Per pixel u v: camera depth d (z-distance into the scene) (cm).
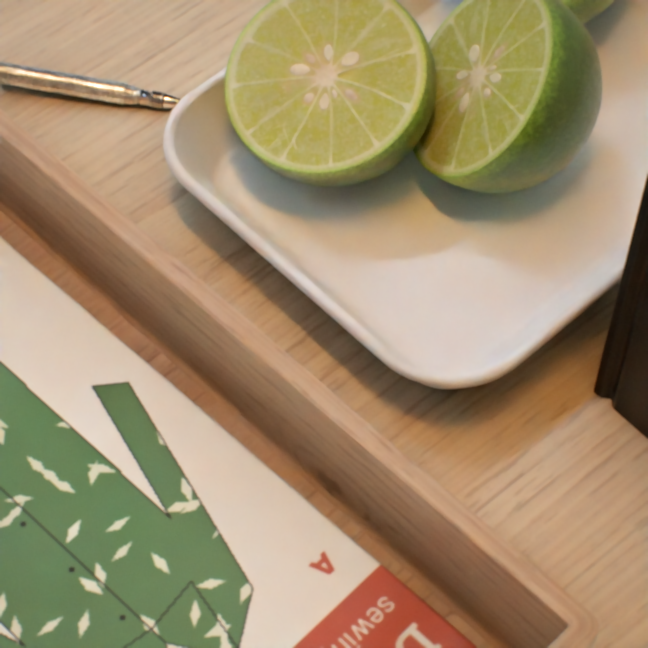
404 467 48.2
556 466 53.3
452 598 50.4
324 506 52.1
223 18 62.5
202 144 58.0
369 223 57.6
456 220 57.6
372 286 56.3
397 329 55.5
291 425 51.4
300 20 56.4
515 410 54.3
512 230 57.4
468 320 55.7
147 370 52.8
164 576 49.4
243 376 51.8
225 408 53.7
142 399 52.3
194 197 58.5
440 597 50.6
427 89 55.1
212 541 49.9
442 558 49.3
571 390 54.7
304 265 56.7
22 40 61.9
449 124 56.5
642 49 61.4
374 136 54.9
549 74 53.8
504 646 49.7
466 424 54.1
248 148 56.1
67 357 53.0
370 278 56.5
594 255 56.9
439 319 55.7
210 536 50.0
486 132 55.1
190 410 52.1
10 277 54.5
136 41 61.9
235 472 51.0
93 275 55.6
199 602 49.0
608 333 52.1
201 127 57.9
